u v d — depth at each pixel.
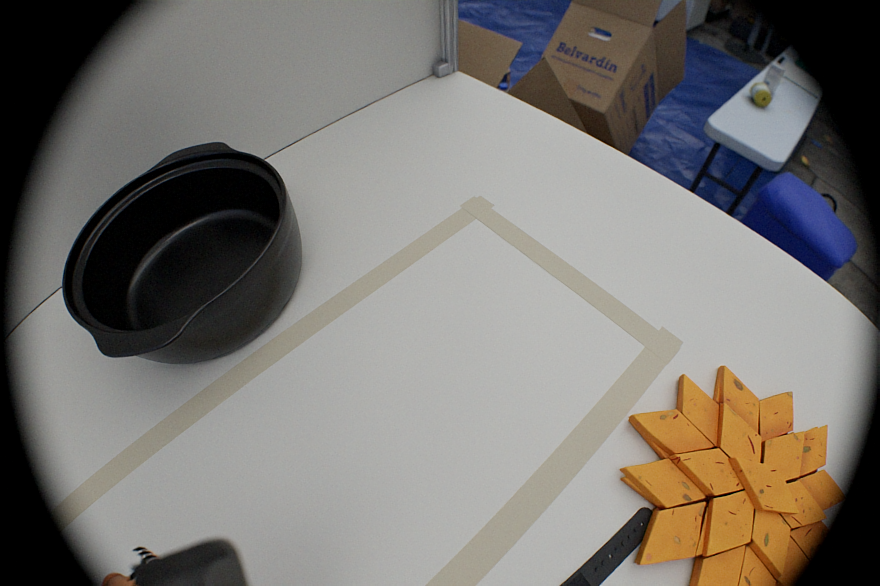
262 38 0.386
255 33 0.377
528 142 0.479
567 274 0.367
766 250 0.378
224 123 0.418
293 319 0.351
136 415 0.305
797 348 0.316
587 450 0.281
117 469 0.280
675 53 1.305
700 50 2.413
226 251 0.386
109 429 0.298
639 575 0.235
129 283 0.361
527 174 0.446
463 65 0.894
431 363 0.323
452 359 0.324
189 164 0.368
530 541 0.251
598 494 0.265
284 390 0.314
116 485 0.273
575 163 0.455
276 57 0.410
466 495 0.268
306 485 0.275
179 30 0.323
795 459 0.249
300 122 0.485
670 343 0.325
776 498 0.230
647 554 0.230
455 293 0.360
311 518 0.263
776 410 0.276
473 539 0.253
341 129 0.509
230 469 0.281
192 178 0.373
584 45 1.196
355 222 0.414
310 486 0.274
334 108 0.506
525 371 0.317
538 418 0.296
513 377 0.314
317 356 0.330
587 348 0.326
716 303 0.345
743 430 0.263
